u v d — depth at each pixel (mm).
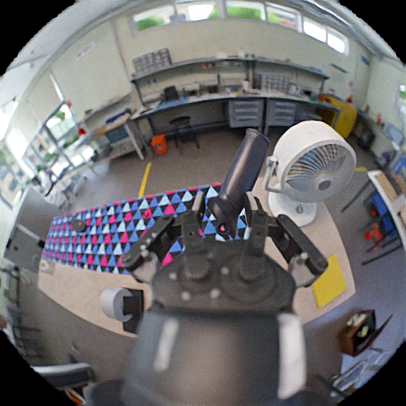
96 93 1300
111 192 1753
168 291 59
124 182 1825
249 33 842
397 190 385
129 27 545
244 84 1452
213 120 2180
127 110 1590
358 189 1196
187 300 55
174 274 67
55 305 740
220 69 1411
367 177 1273
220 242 87
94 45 556
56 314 657
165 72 1366
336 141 190
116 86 1341
